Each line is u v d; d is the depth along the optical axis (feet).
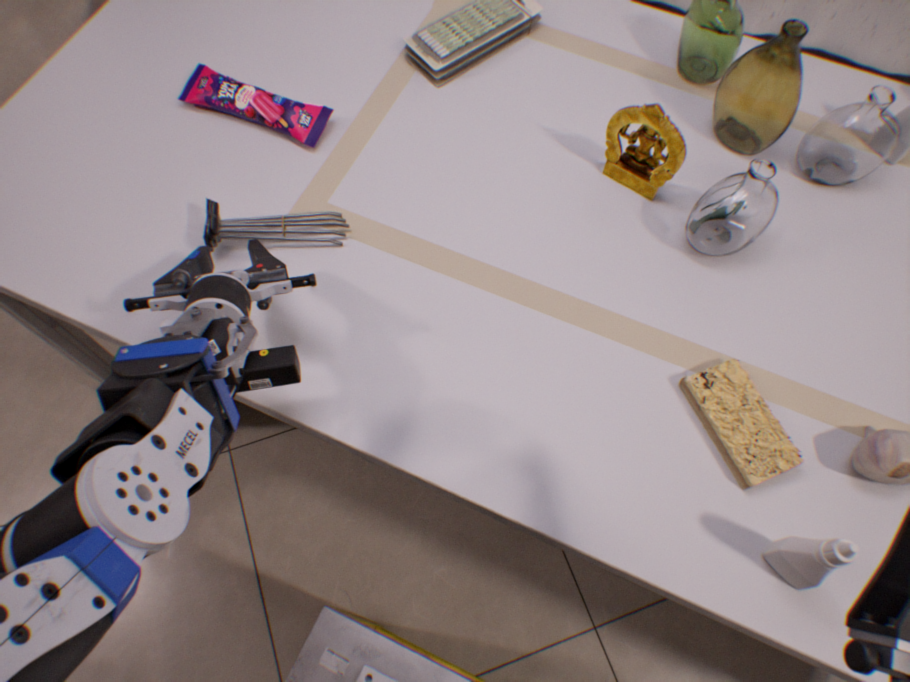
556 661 4.044
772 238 2.515
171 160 2.658
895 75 3.187
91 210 2.552
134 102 2.789
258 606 4.167
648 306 2.387
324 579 4.238
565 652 4.065
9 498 4.446
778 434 2.122
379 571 4.260
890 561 0.942
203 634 4.097
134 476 1.103
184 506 1.162
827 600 1.968
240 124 2.740
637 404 2.227
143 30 2.972
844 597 1.971
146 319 2.353
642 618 4.150
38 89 2.817
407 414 2.208
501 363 2.288
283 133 2.721
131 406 1.231
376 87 2.831
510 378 2.265
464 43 2.798
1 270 2.436
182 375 1.406
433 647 4.073
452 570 4.266
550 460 2.144
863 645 0.851
